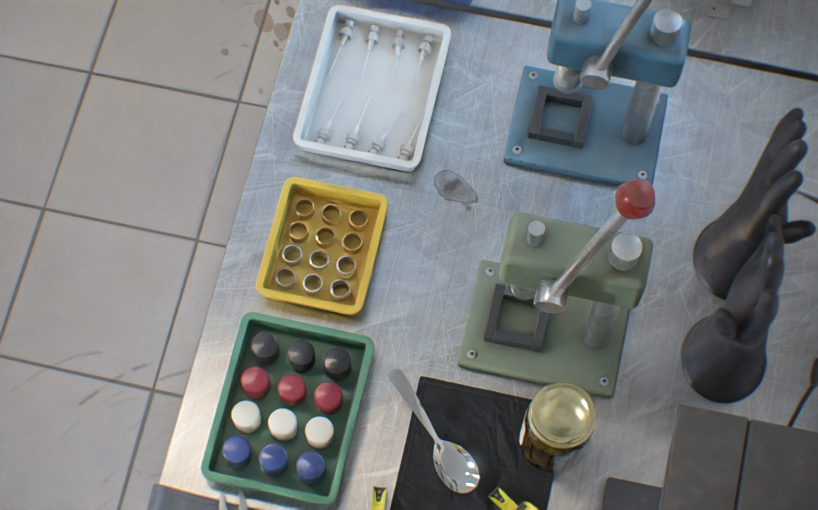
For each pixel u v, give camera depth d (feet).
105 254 9.620
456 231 6.486
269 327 6.289
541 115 6.584
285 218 6.482
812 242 6.477
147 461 9.125
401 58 6.780
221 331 6.314
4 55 10.158
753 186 5.852
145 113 9.994
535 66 6.785
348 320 6.335
